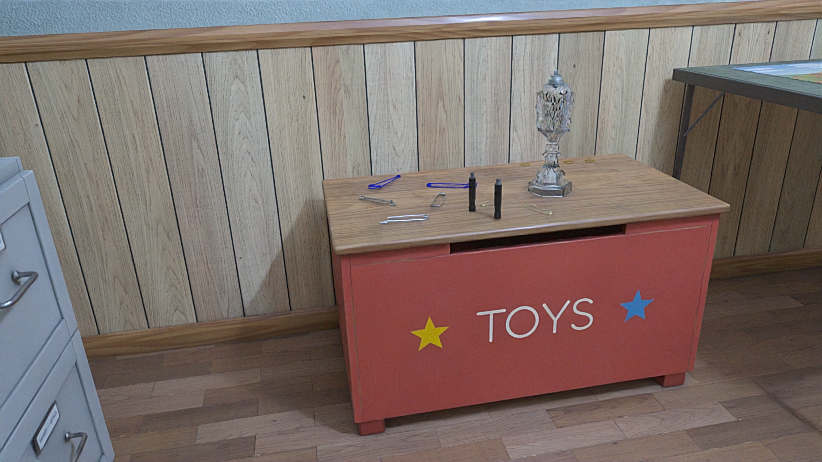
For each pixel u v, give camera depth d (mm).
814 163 1984
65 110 1499
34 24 1418
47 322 1073
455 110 1687
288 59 1554
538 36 1654
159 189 1614
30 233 1044
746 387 1523
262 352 1753
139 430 1457
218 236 1693
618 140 1817
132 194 1606
